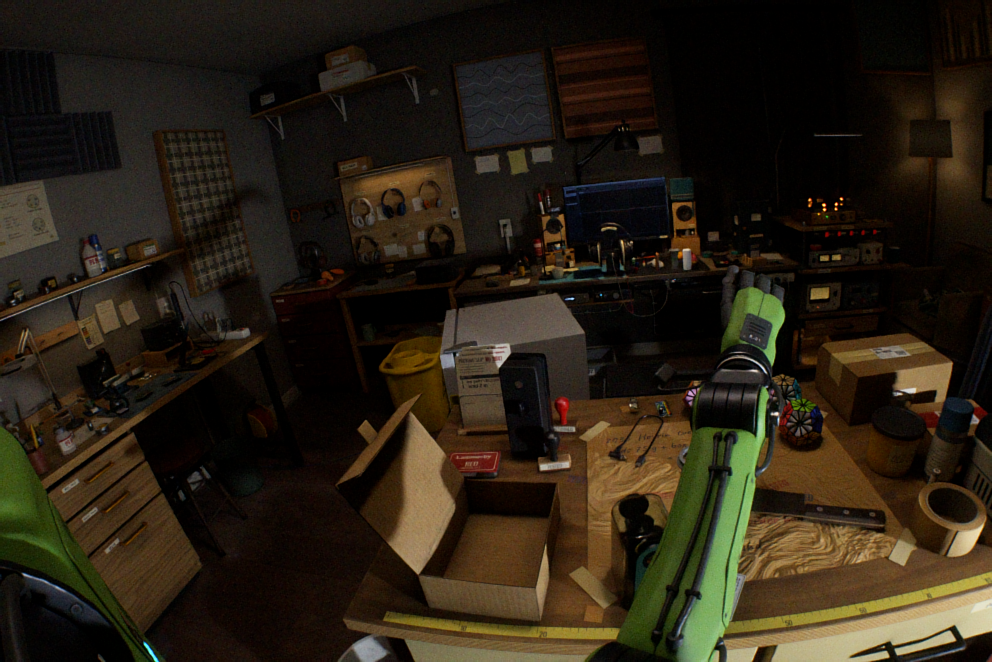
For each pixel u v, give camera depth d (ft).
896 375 2.153
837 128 7.534
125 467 4.441
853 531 1.615
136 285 6.689
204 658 4.076
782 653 1.393
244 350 6.718
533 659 1.650
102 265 5.753
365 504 1.707
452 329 5.340
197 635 4.395
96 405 5.075
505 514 2.291
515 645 1.574
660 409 2.907
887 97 7.081
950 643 2.565
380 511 1.747
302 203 10.818
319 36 8.390
